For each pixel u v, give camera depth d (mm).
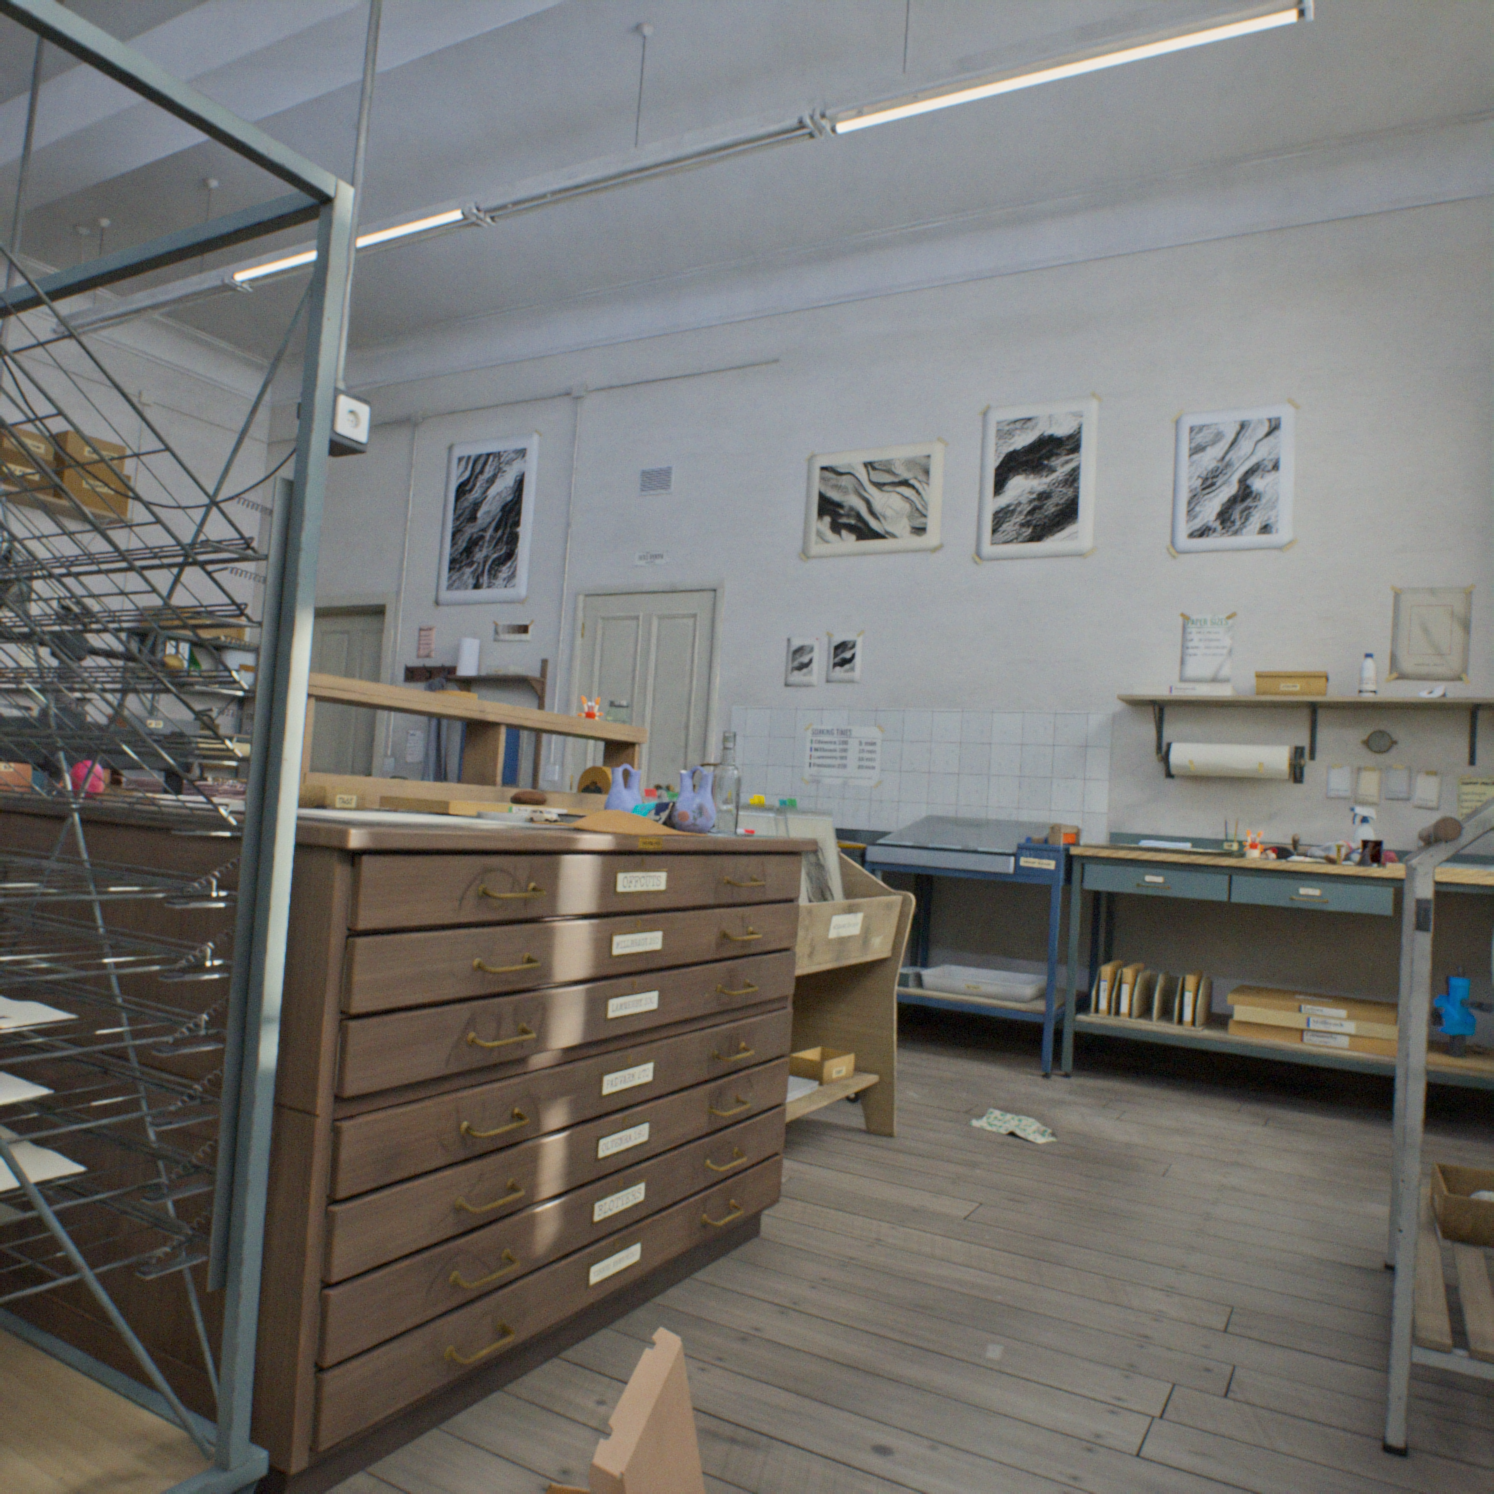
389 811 2289
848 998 3516
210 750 1385
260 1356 1449
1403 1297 1772
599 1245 1935
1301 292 4862
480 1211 1624
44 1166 1293
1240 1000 4229
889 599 5708
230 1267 1322
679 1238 2157
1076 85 4417
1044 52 3432
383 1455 1583
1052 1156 3314
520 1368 1838
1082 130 4706
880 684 5697
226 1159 1323
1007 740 5344
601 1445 1193
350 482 7743
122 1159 1627
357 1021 1464
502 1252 1717
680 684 6292
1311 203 4838
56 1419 1384
